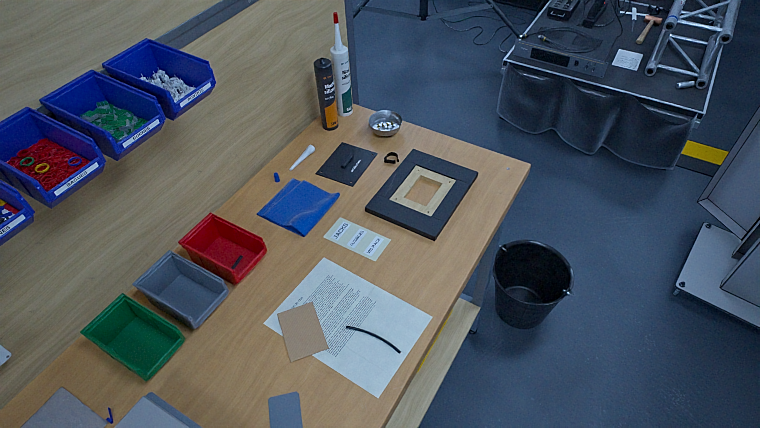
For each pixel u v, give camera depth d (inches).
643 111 94.35
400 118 57.95
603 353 76.94
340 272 45.06
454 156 55.26
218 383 38.33
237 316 42.25
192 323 39.66
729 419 69.91
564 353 77.08
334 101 56.34
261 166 55.79
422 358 40.10
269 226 48.96
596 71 99.14
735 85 123.61
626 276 86.37
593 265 88.08
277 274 45.07
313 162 55.11
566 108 103.56
